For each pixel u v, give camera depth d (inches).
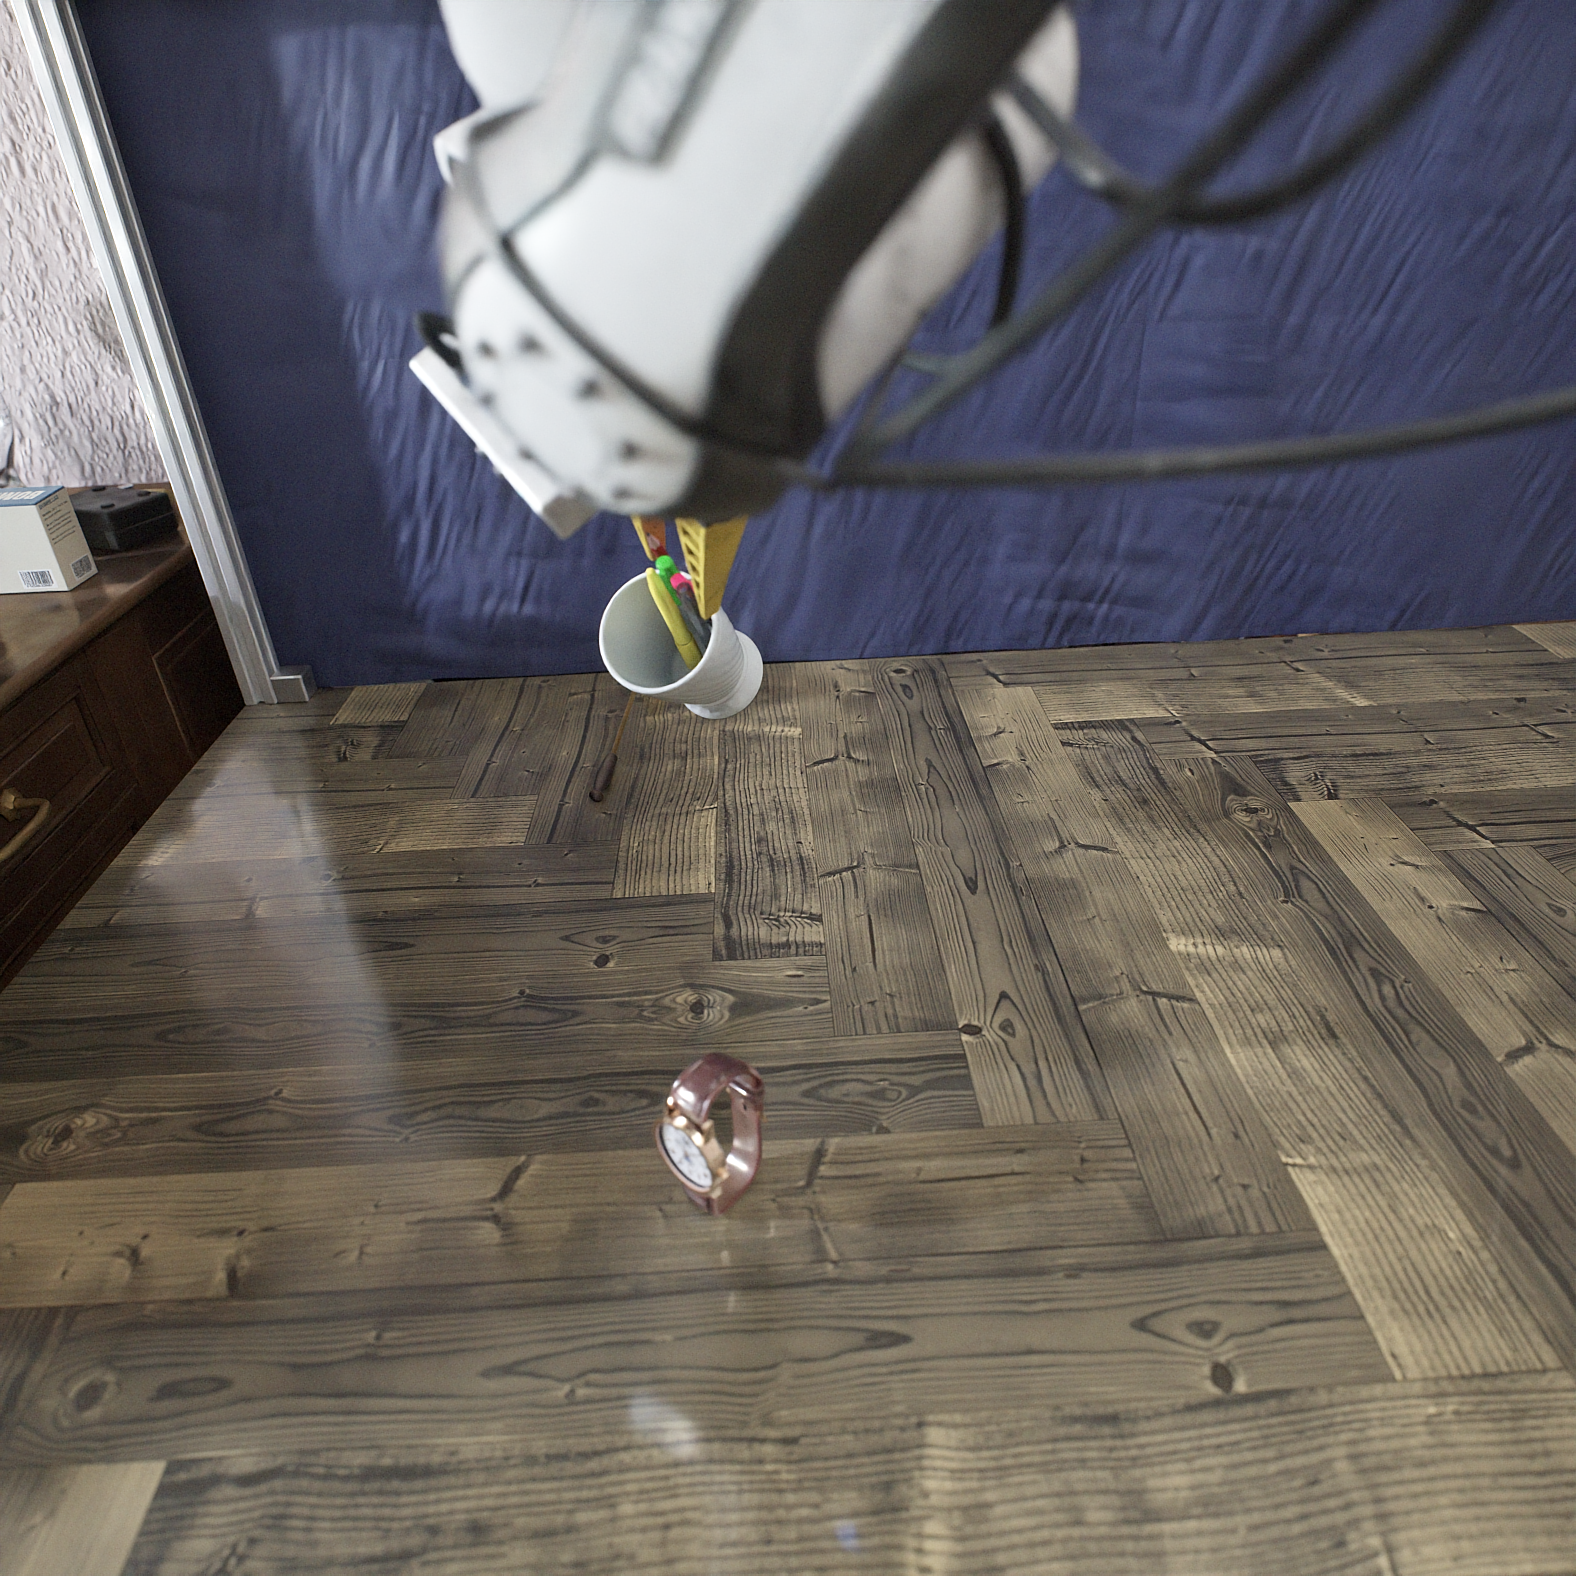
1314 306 35.29
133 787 39.15
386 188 32.34
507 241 8.35
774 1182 20.78
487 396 9.65
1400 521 39.12
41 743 34.61
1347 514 39.04
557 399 9.07
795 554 38.97
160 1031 25.02
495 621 39.81
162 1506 16.11
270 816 33.01
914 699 38.05
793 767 34.31
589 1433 16.84
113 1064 24.15
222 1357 18.12
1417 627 41.40
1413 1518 15.32
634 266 7.82
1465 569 40.29
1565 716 35.20
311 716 38.77
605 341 8.40
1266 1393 16.94
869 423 10.36
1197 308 35.14
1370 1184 20.17
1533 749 33.49
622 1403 17.23
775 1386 17.37
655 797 33.08
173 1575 15.30
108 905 29.36
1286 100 6.41
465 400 15.72
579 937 27.41
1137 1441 16.41
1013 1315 18.25
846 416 36.46
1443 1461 15.95
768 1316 18.41
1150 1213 19.85
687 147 6.92
